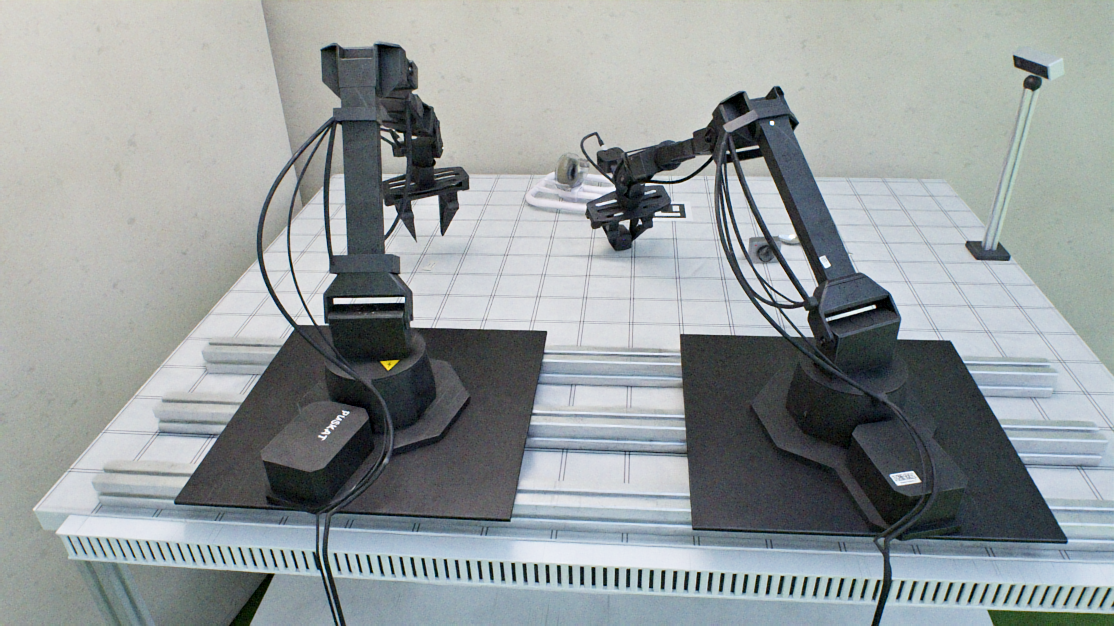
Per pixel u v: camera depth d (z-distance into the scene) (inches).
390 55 36.51
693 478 34.98
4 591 46.97
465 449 37.08
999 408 41.42
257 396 41.10
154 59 53.15
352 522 35.78
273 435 38.33
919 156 70.52
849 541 33.79
